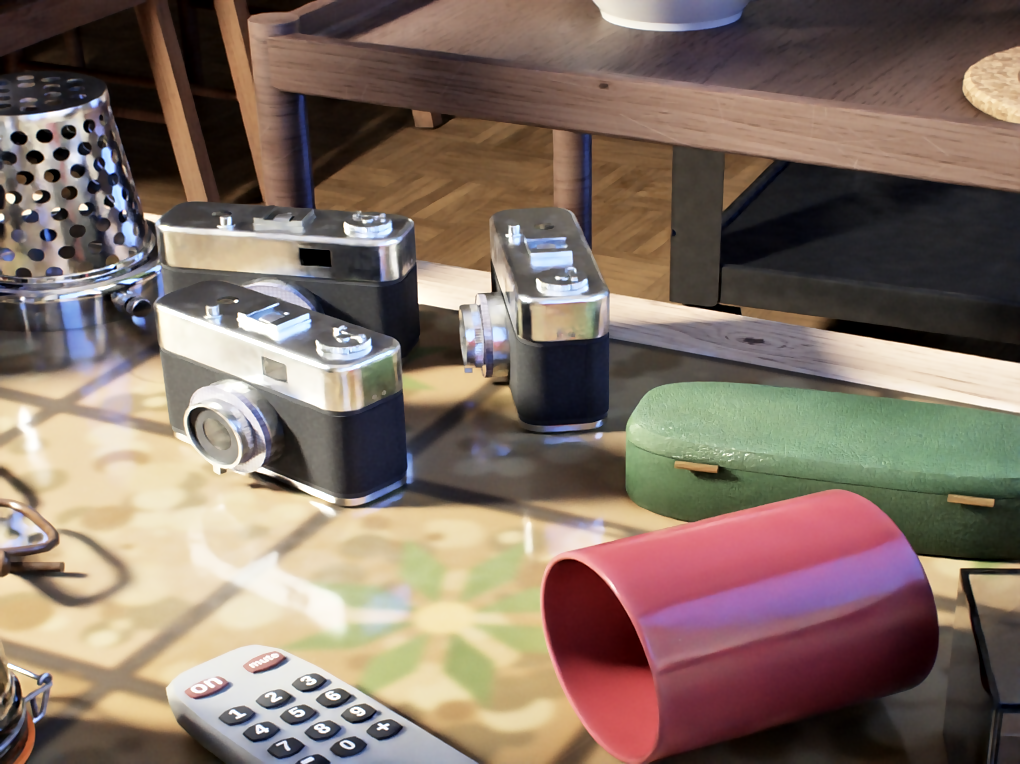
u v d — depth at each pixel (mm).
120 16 3694
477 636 712
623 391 891
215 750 640
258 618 725
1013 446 751
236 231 892
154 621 725
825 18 1273
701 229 2074
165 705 677
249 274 902
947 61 1184
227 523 789
